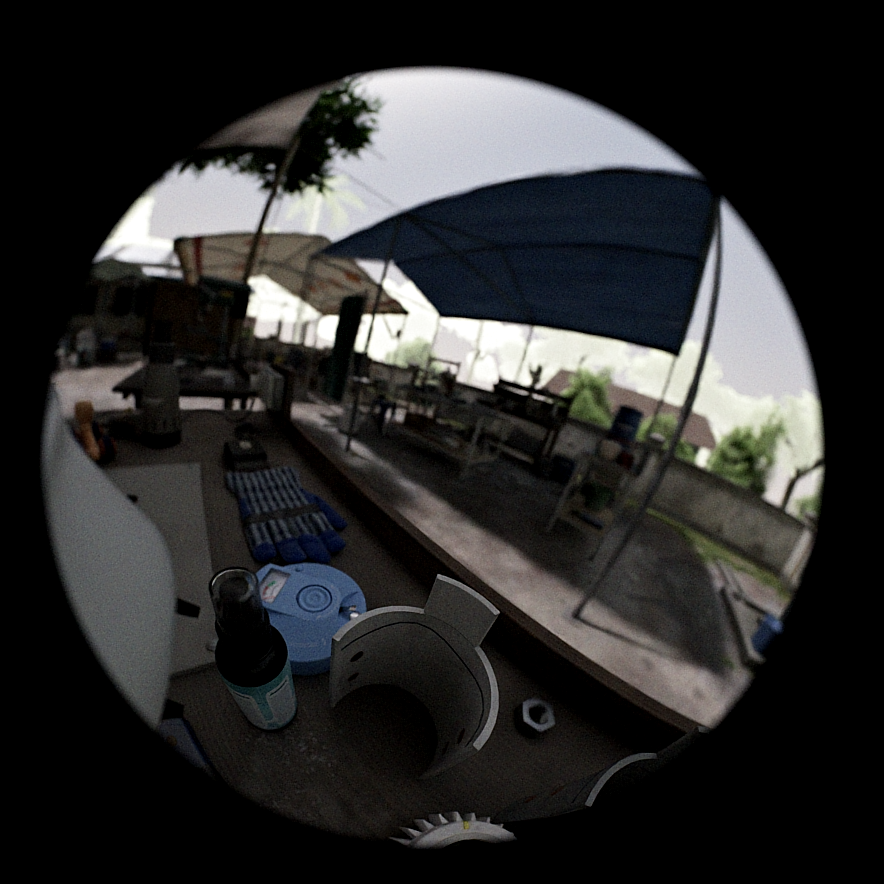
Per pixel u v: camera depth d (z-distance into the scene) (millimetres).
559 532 2233
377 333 21353
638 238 1629
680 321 2472
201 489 320
